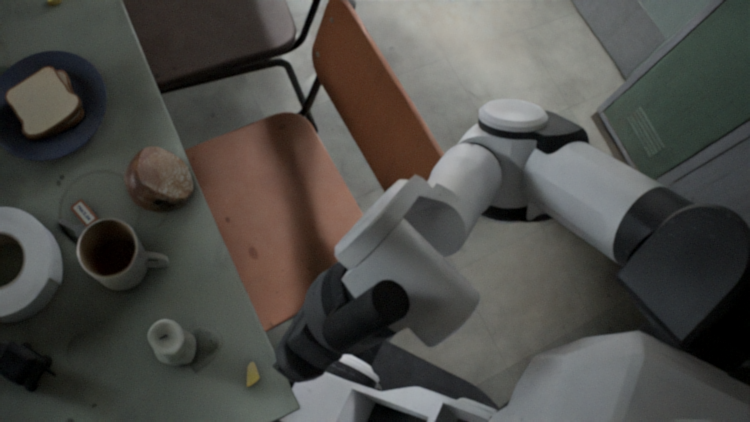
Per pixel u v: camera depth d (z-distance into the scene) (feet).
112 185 3.076
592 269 6.037
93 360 2.817
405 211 1.809
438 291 1.731
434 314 1.730
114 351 2.846
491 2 6.797
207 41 4.454
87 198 3.036
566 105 6.552
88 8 3.343
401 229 1.754
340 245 1.762
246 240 4.075
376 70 3.271
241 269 4.013
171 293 2.970
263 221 4.130
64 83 3.081
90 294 2.903
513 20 6.772
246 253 4.049
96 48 3.280
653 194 1.921
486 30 6.669
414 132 3.200
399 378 4.879
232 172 4.195
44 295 2.763
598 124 6.489
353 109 3.633
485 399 4.936
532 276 5.912
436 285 1.733
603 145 6.483
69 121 3.071
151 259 3.002
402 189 1.862
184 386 2.853
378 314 1.611
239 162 4.223
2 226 2.754
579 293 5.940
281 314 3.971
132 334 2.883
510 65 6.583
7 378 2.555
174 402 2.824
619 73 6.807
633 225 1.903
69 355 2.804
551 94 6.561
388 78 3.206
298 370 2.167
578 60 6.760
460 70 6.459
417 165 3.296
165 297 2.960
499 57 6.590
